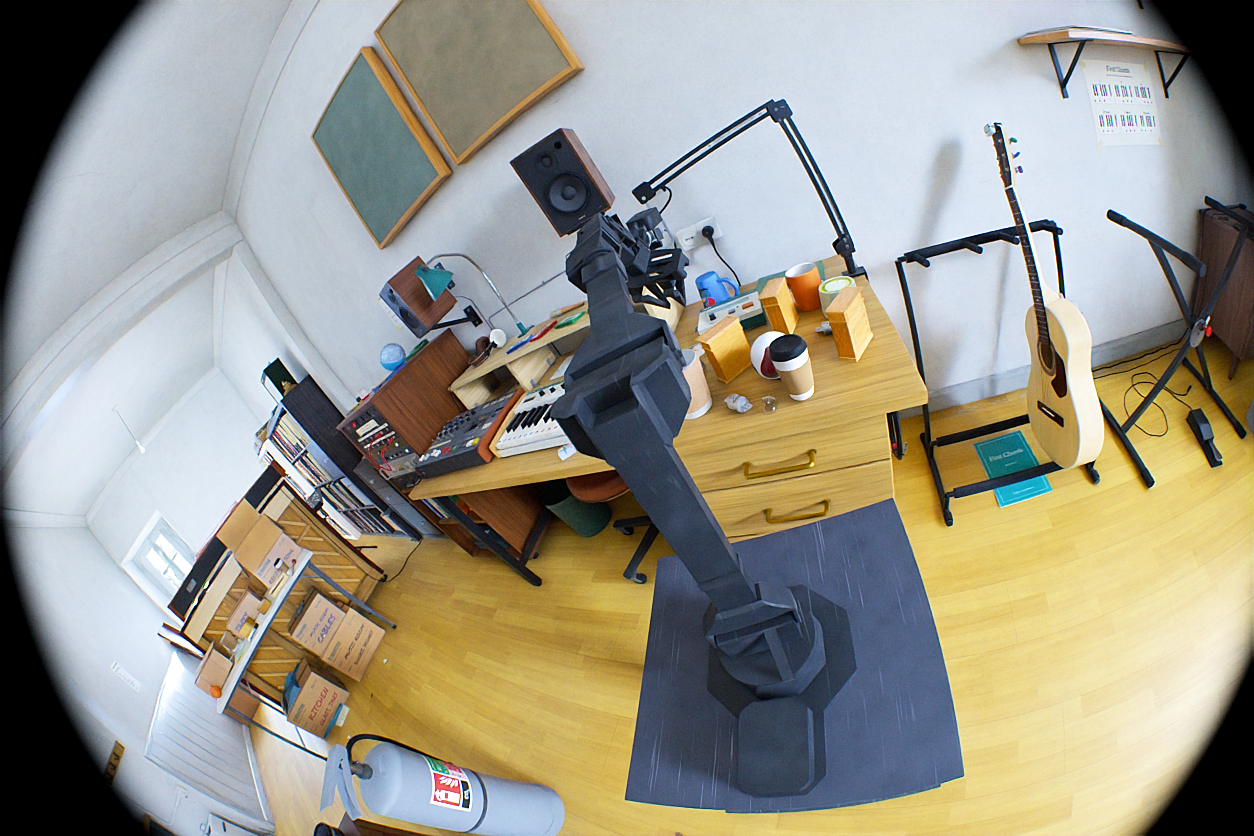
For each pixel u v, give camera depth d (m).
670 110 0.903
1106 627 0.397
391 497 2.291
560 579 1.634
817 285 0.817
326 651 1.505
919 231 0.916
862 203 0.929
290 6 0.528
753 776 0.292
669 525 0.298
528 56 0.798
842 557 0.508
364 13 0.691
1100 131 0.398
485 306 1.543
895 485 1.162
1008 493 0.864
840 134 0.819
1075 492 0.695
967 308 1.001
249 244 1.634
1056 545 0.653
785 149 0.898
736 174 0.988
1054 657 0.466
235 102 0.766
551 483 1.814
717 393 0.790
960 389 1.180
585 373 0.340
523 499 1.813
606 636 1.286
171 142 0.551
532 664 1.311
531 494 1.865
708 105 0.869
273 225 1.485
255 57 0.634
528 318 1.531
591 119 0.965
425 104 0.931
